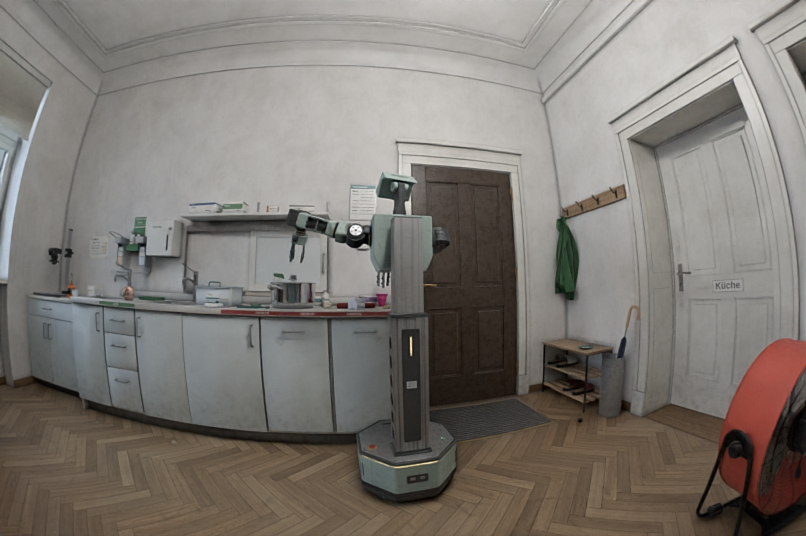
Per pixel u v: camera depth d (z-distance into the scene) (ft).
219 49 7.063
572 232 8.691
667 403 5.577
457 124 8.875
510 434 5.794
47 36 3.060
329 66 8.280
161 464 3.384
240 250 7.214
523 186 9.079
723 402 4.074
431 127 8.685
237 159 7.429
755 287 3.727
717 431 3.639
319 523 3.025
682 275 5.692
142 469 3.031
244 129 7.549
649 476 3.246
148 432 4.243
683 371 5.366
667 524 2.113
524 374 8.332
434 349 7.971
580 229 8.305
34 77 3.255
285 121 7.824
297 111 7.926
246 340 5.200
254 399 5.079
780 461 1.320
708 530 1.663
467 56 8.708
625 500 2.899
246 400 5.039
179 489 2.941
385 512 3.407
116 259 6.281
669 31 4.188
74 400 4.126
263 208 7.459
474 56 8.687
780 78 2.114
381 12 6.805
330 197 7.861
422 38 7.936
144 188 6.700
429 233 4.770
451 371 8.020
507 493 3.731
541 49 8.065
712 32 3.174
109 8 3.804
